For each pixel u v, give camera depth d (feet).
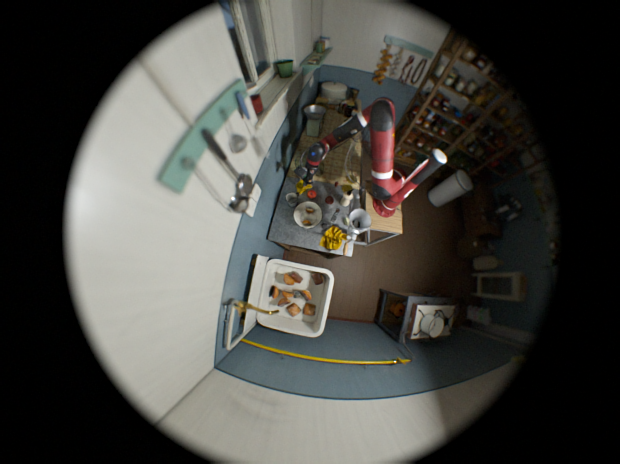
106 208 0.348
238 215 1.892
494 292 3.779
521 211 3.094
